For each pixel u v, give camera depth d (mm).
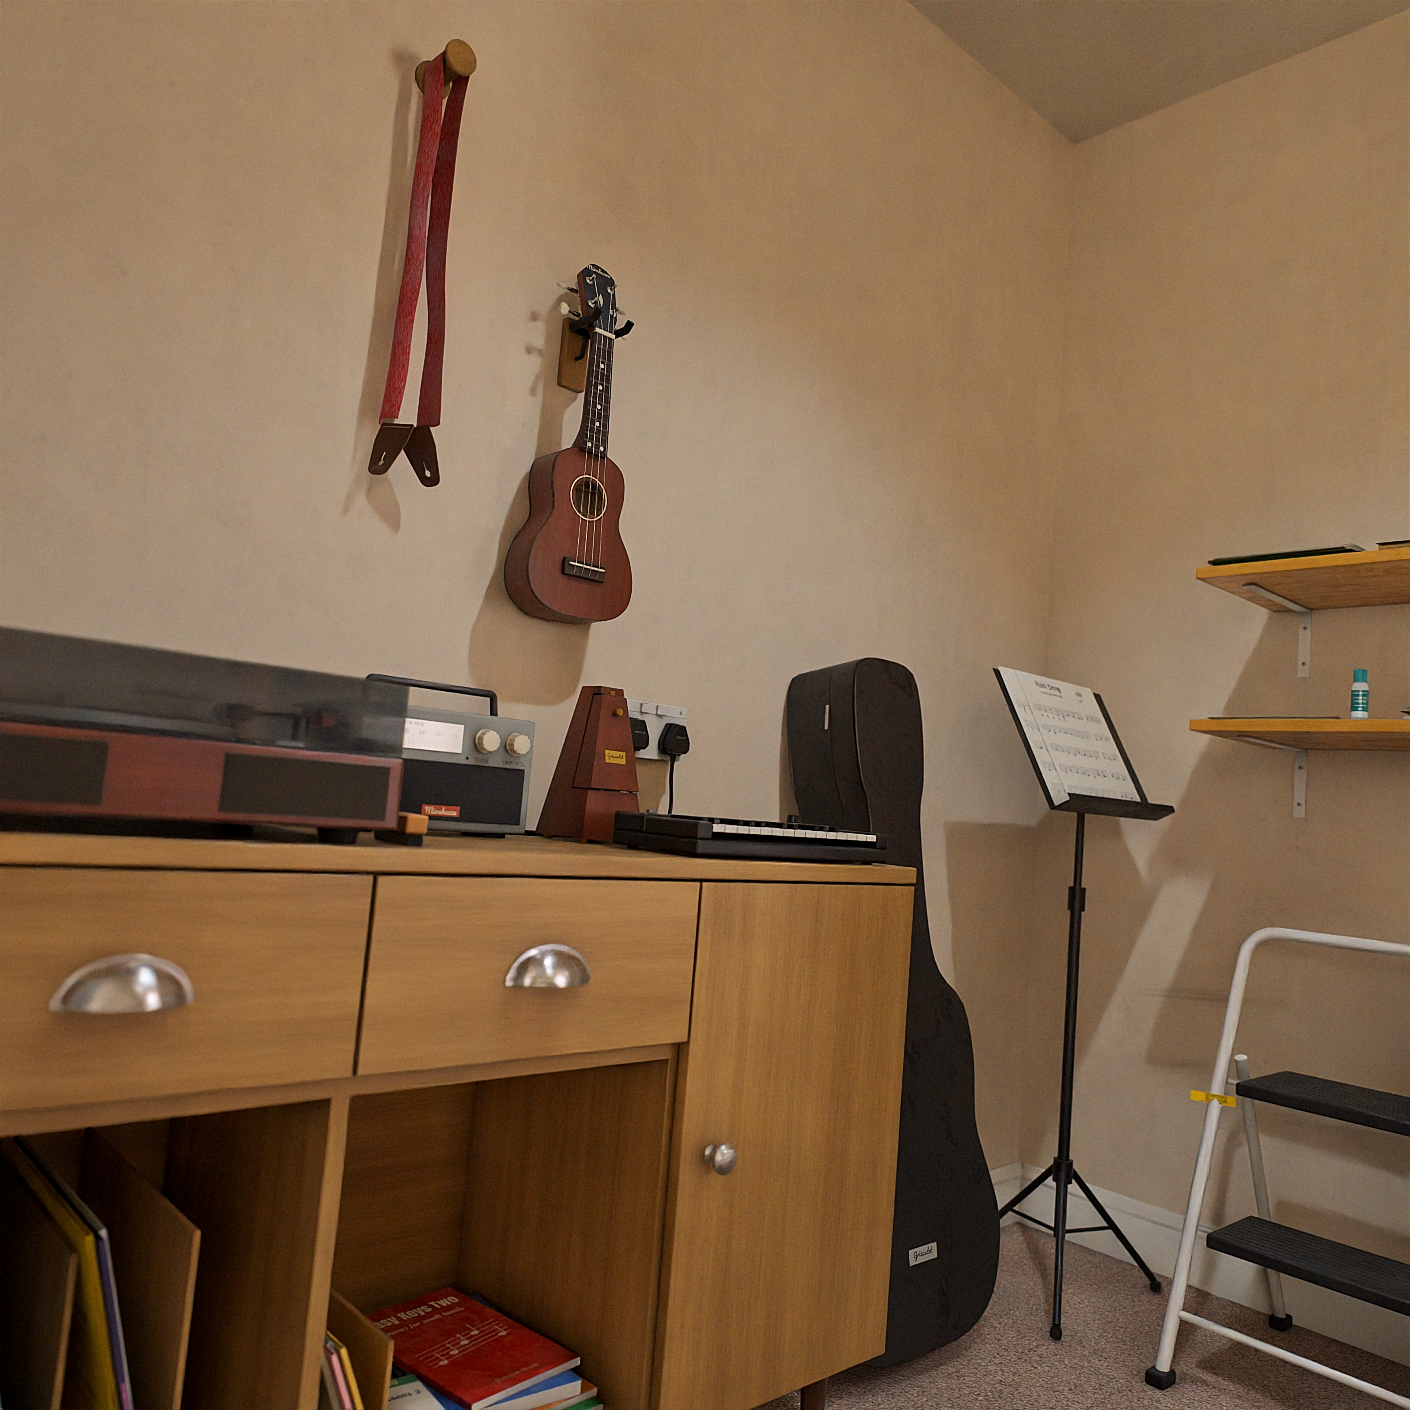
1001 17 2324
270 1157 1099
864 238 2199
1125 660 2475
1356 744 2000
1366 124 2242
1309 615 2202
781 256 2042
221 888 940
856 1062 1477
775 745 2015
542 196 1696
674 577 1861
